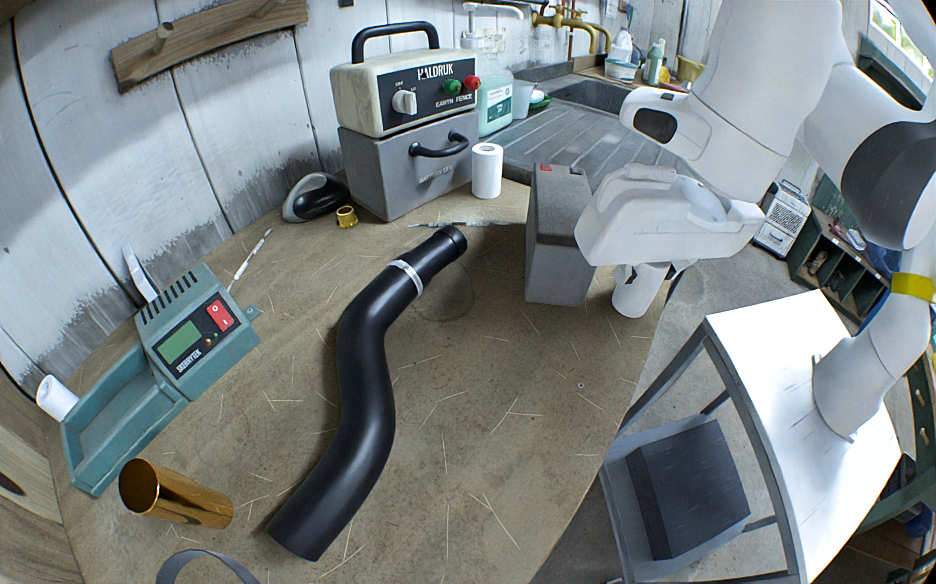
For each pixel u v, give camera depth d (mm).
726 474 636
